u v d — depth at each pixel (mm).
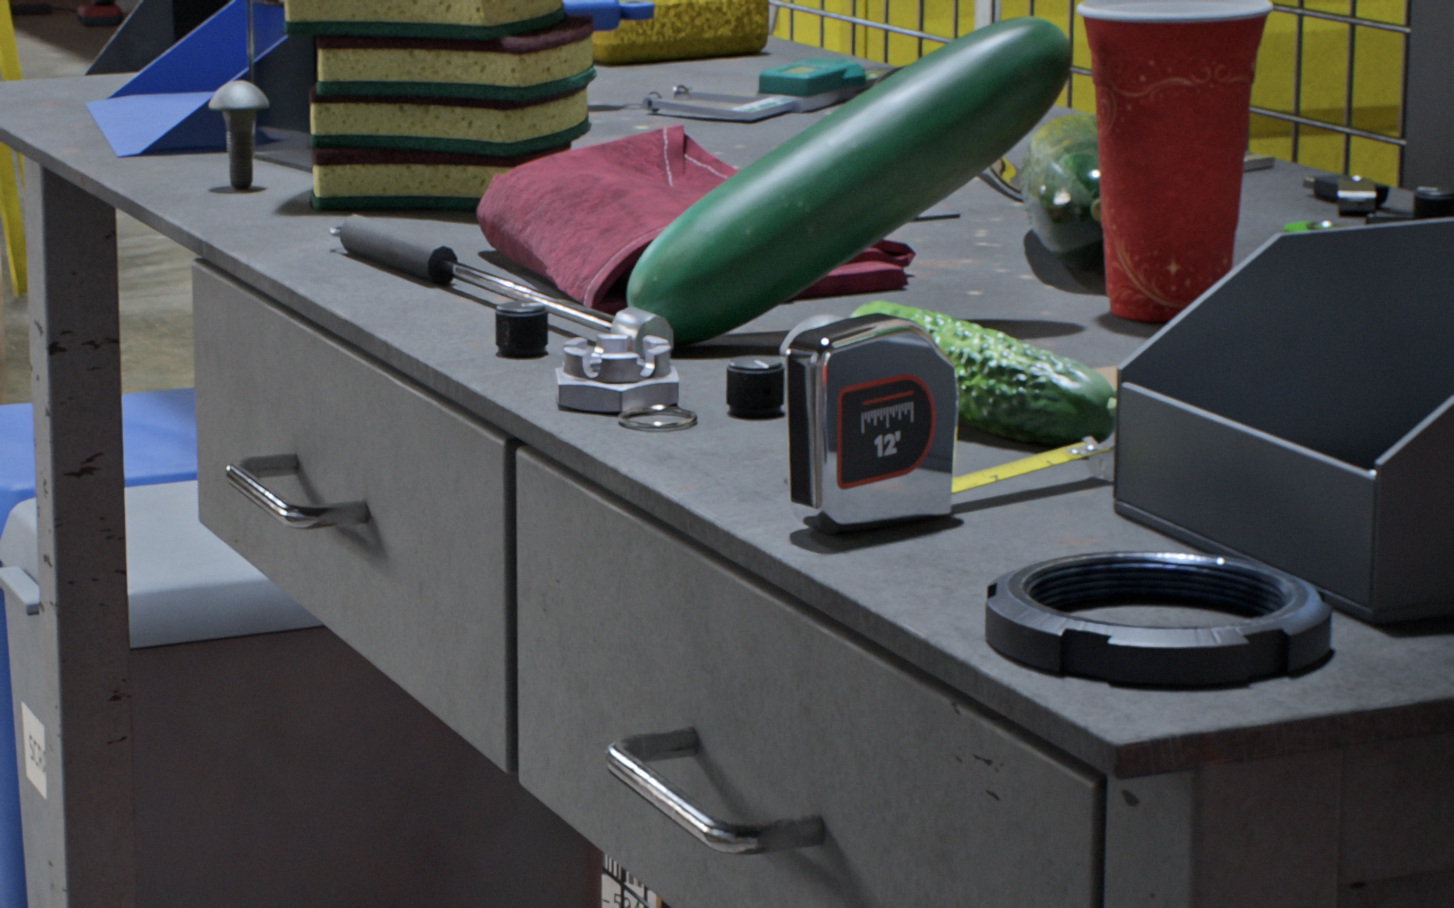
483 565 1570
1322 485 1067
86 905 2369
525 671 1532
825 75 2128
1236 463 1111
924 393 1165
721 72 2306
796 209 1437
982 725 1142
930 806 1182
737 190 1444
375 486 1704
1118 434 1177
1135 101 1465
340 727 2540
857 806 1234
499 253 1678
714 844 1258
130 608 2470
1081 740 967
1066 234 1558
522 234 1612
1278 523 1091
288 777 2535
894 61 5176
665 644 1383
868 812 1226
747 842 1252
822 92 2128
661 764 1397
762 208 1437
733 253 1434
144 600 2474
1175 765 956
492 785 2592
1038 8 5245
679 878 1390
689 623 1359
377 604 1716
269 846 2542
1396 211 1744
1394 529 1044
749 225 1436
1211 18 1443
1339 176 1781
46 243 2272
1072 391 1257
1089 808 1082
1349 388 1204
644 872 1423
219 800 2520
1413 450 1041
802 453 1153
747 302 1441
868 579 1109
